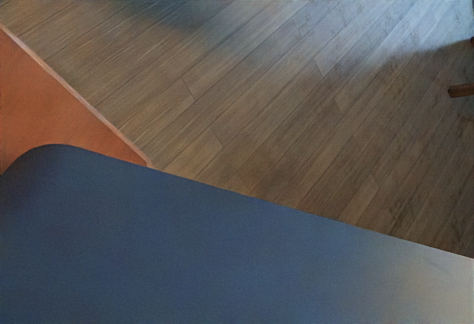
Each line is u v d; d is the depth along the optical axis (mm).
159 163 1545
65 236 54
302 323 54
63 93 393
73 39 1410
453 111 2629
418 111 2421
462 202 2607
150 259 55
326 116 2015
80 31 1424
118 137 419
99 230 57
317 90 1997
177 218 67
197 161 1628
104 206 63
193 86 1643
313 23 2020
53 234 53
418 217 2346
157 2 1587
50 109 386
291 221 79
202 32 1683
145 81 1539
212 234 66
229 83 1734
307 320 55
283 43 1907
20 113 372
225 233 67
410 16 2464
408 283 72
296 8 1968
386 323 60
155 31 1574
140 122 1517
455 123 2630
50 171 67
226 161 1698
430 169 2442
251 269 61
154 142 1540
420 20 2518
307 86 1964
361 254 76
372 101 2206
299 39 1962
